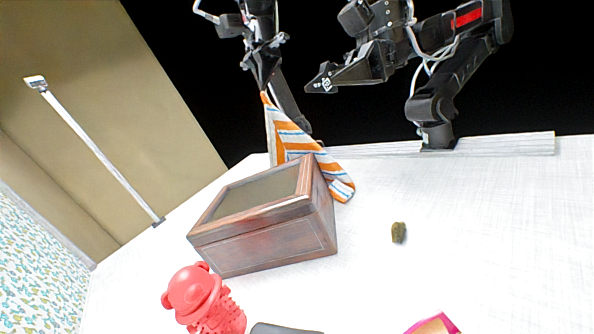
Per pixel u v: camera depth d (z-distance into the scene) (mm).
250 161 1213
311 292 358
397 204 443
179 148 2338
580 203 296
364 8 349
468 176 425
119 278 695
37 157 1678
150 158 2164
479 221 337
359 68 329
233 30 434
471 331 235
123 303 565
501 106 681
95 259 1261
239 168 1188
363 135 1084
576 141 385
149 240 860
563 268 246
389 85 866
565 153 374
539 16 538
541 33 551
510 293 248
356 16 350
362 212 468
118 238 1995
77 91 1826
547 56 566
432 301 274
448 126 478
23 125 1634
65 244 807
